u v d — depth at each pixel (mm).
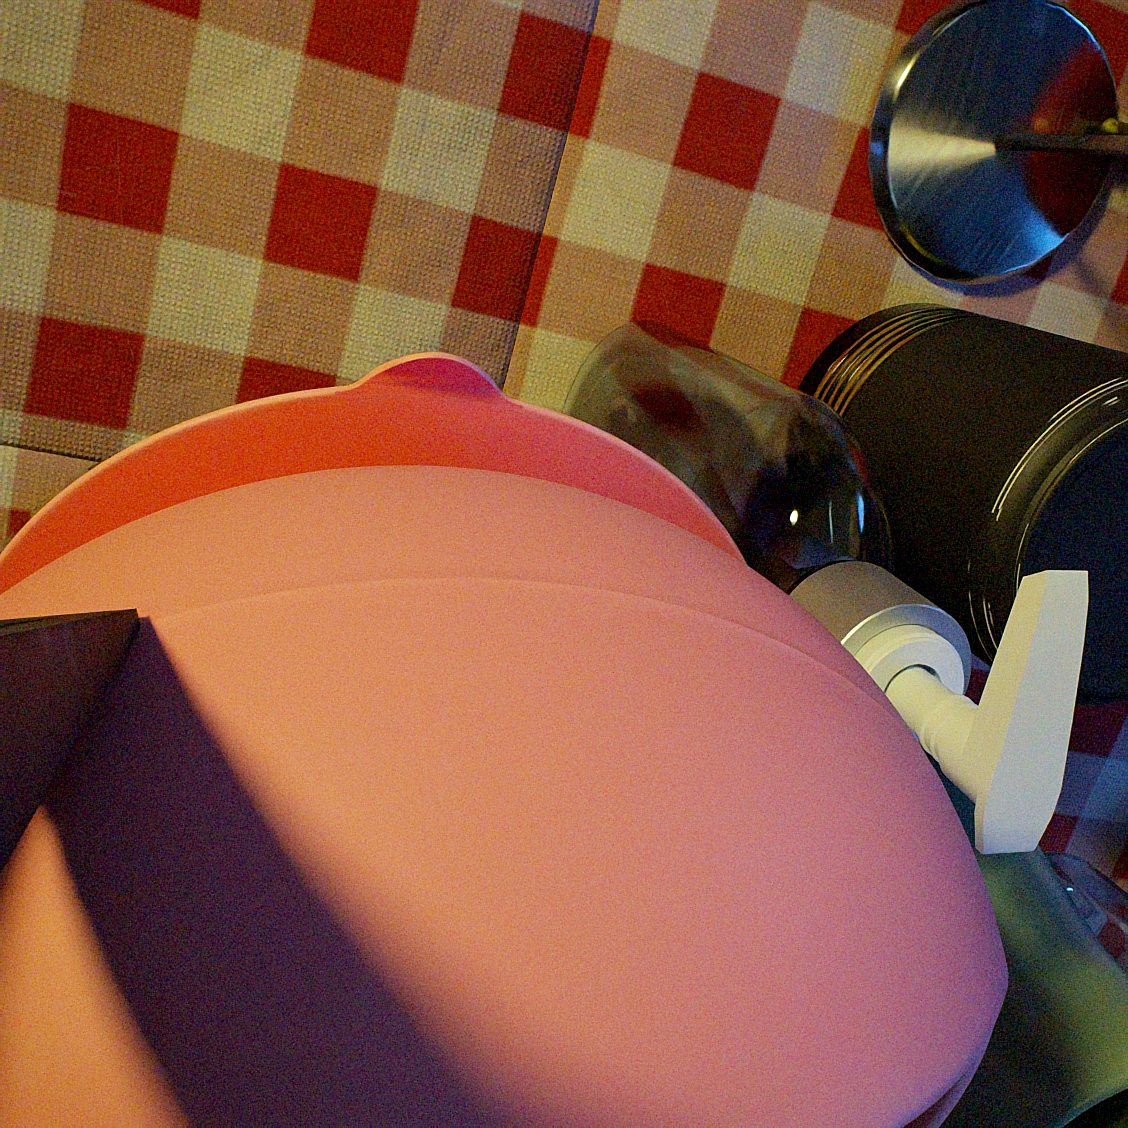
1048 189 308
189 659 83
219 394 280
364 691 80
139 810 76
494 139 277
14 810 59
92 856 75
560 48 274
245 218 269
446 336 290
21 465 274
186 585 89
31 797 62
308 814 75
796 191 300
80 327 267
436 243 281
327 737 78
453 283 286
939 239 307
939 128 295
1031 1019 207
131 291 268
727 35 282
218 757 77
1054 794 155
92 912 73
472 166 278
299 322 280
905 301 319
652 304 301
